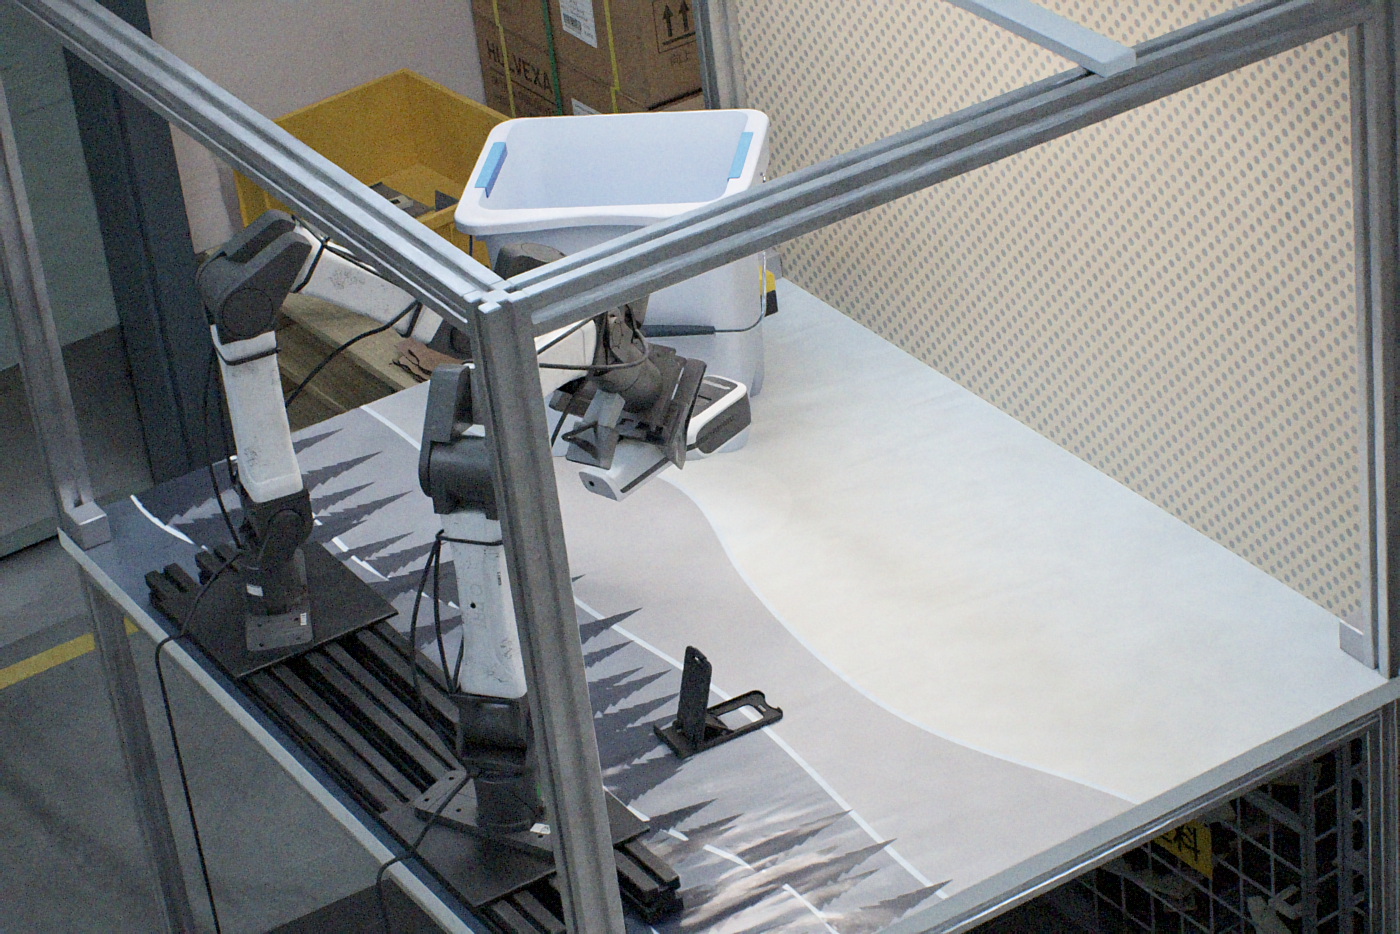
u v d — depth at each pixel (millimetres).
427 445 3425
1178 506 4022
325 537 4200
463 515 3433
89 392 5988
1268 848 4465
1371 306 3527
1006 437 4227
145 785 4454
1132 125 3830
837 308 4540
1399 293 3508
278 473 3888
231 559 3960
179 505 4302
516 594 3106
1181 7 3676
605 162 4330
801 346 4471
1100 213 3945
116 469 6073
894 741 3723
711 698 3828
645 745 3766
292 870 5183
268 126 3308
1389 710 3762
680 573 4048
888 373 4389
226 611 3994
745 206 3057
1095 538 4016
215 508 4286
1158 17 3717
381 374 5343
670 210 4063
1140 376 3994
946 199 4216
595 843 3227
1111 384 4051
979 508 4098
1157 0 3707
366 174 5883
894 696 3793
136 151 5662
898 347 4441
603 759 3752
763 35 4451
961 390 4334
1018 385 4227
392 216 3116
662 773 3719
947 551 4027
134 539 4244
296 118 5763
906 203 4299
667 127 4296
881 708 3777
